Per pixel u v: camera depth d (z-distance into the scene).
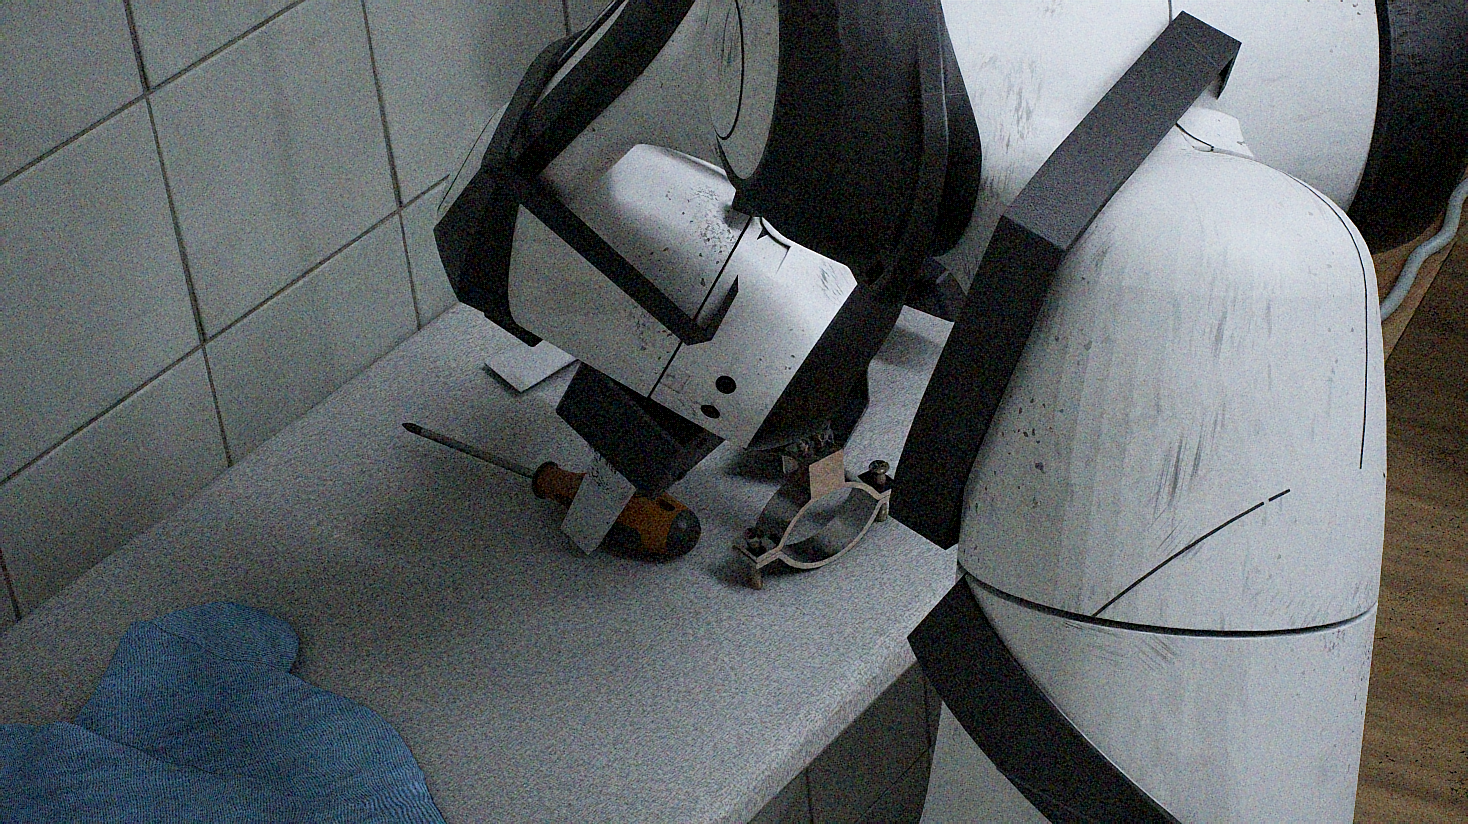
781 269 1.169
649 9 1.020
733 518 1.483
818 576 1.440
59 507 1.530
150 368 1.551
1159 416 0.723
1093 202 0.736
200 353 1.578
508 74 1.708
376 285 1.674
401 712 1.386
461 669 1.407
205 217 1.548
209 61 1.516
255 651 1.414
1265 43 0.790
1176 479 0.724
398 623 1.439
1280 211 0.733
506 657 1.412
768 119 0.785
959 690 0.757
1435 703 1.474
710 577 1.447
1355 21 0.801
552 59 1.126
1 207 1.434
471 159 1.178
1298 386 0.726
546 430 1.556
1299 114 0.796
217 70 1.522
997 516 0.754
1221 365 0.721
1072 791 0.742
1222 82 0.787
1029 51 0.770
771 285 1.167
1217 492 0.723
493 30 1.685
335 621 1.444
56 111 1.443
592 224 1.161
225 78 1.528
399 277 1.688
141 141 1.495
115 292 1.513
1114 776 0.738
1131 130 0.751
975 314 0.745
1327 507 0.734
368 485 1.531
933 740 2.396
